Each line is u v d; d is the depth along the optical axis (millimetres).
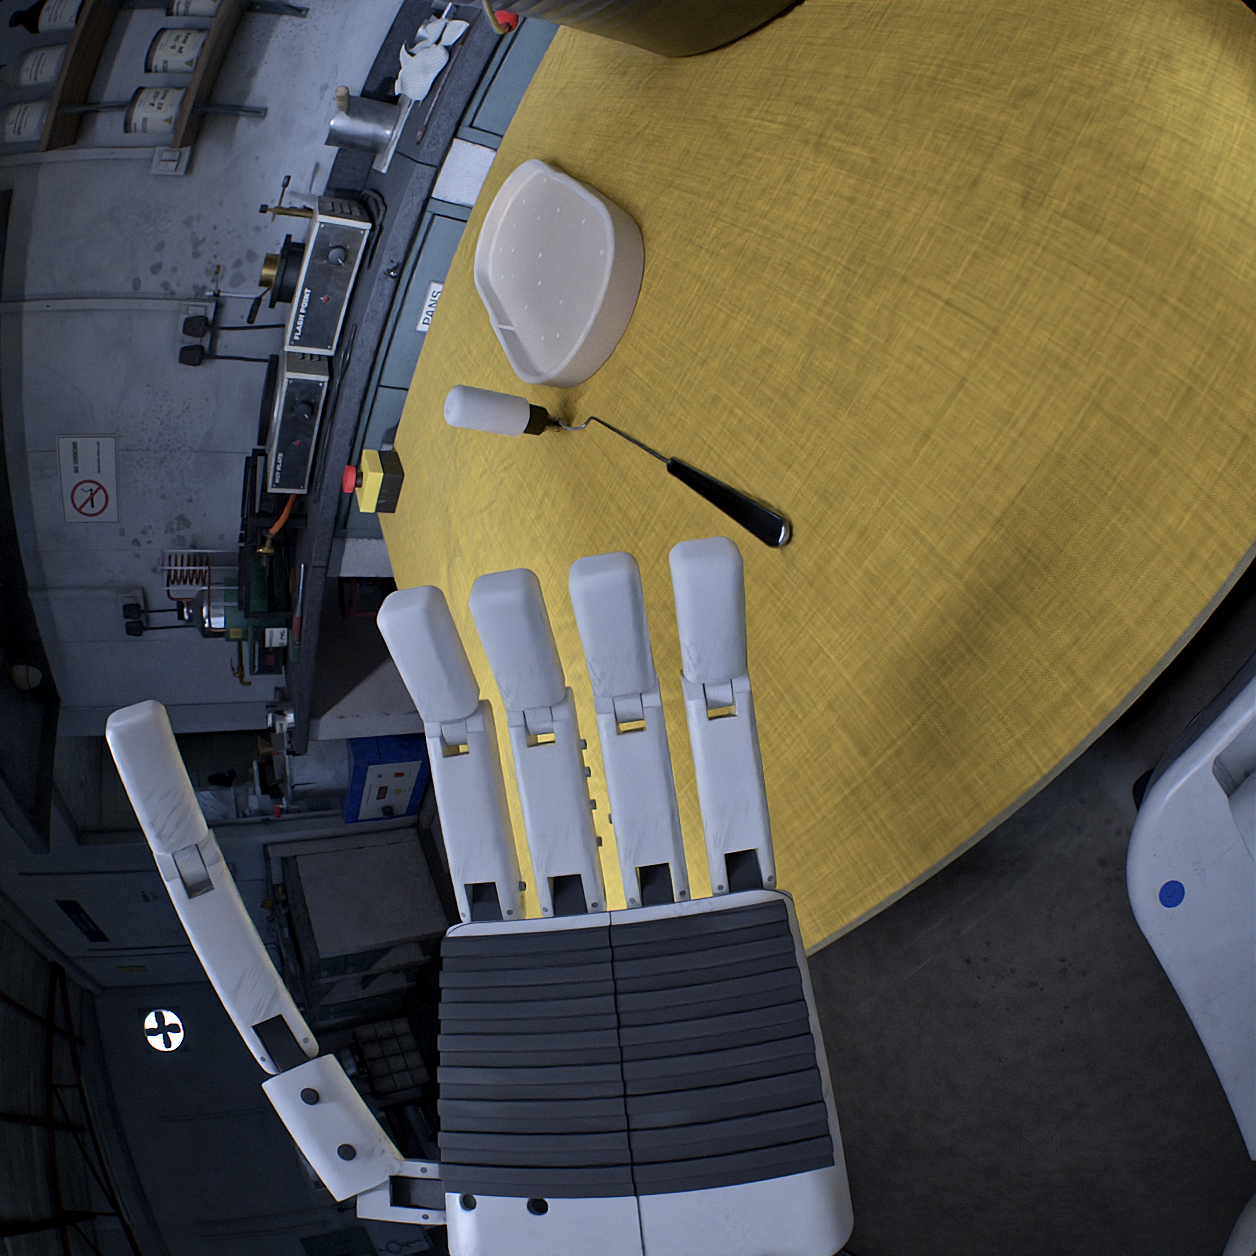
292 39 708
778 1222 69
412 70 625
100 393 1079
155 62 519
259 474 1515
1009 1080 765
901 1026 982
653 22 262
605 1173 78
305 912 2739
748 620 317
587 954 112
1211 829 355
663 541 371
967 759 219
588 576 115
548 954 113
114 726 86
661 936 112
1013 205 176
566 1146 83
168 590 1411
